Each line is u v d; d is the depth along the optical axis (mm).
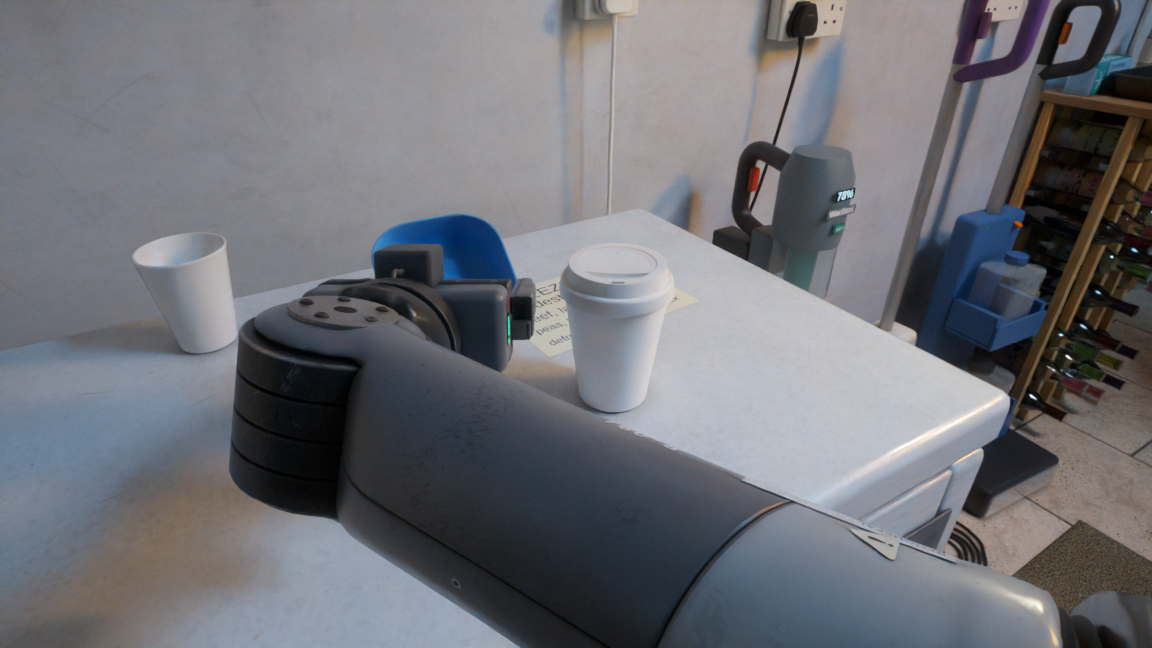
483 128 883
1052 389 1858
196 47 681
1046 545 1468
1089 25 1550
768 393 565
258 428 219
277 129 755
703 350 626
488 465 175
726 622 138
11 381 589
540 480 169
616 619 148
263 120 743
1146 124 1439
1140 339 2230
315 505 222
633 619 146
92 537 431
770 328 661
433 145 858
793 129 1192
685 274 771
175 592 394
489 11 818
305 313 227
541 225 1001
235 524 440
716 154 1123
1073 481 1642
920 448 508
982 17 1024
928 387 570
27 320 713
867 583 136
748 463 489
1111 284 1744
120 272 738
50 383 586
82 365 612
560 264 798
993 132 1538
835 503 466
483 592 170
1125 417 1863
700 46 1005
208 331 614
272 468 219
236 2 681
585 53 910
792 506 158
